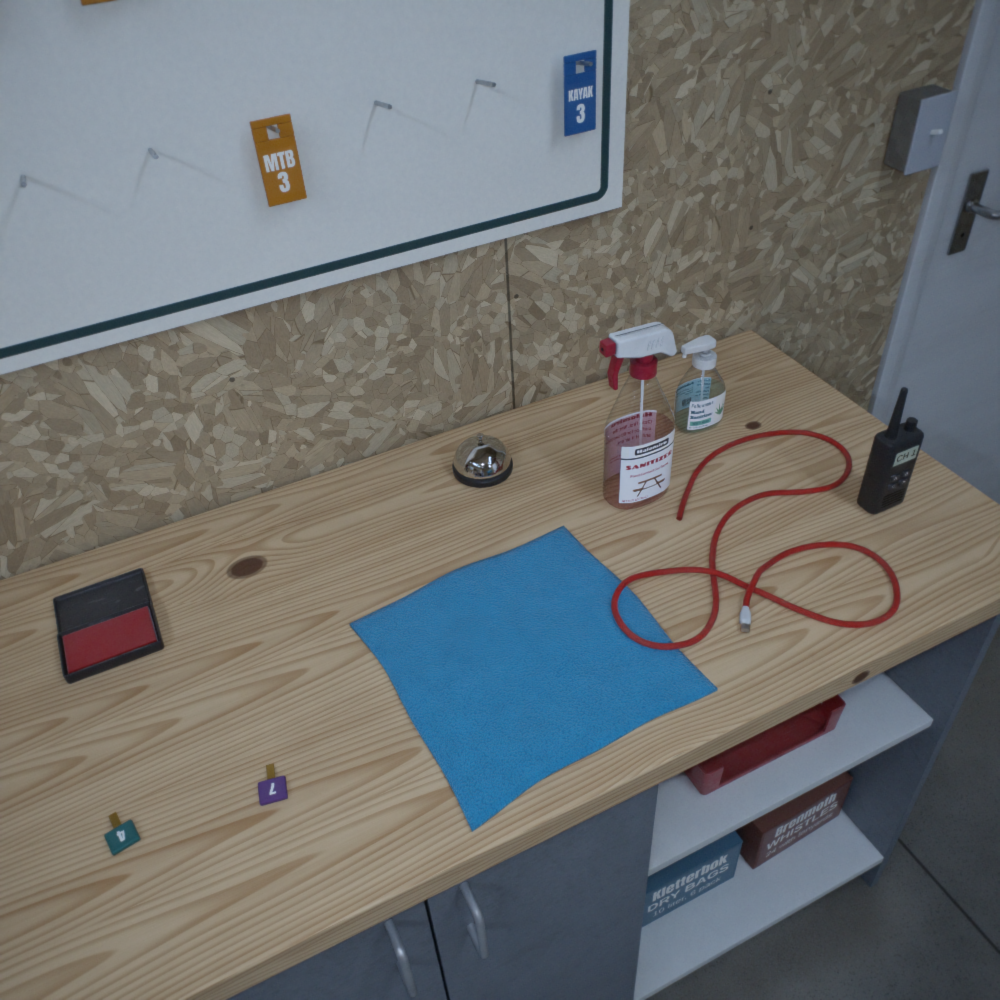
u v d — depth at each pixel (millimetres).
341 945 897
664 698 963
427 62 1013
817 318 1590
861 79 1324
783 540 1138
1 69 843
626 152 1219
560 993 1252
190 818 894
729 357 1454
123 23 865
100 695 1014
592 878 1073
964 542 1118
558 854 995
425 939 972
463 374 1315
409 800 896
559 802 885
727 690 973
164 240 999
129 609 1091
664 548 1139
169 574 1152
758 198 1369
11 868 865
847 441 1278
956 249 1645
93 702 1007
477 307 1257
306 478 1283
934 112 1355
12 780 938
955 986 1587
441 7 986
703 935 1560
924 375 1843
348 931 826
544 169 1157
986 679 2064
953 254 1658
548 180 1169
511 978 1142
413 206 1107
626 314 1387
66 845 879
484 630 1049
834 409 1336
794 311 1553
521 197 1166
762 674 986
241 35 915
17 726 988
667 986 1612
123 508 1194
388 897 824
